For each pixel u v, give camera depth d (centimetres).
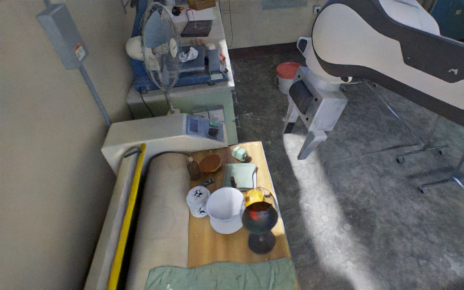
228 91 165.6
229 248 81.1
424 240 175.5
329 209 194.9
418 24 32.0
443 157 232.3
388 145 244.6
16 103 74.8
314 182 214.1
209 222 87.9
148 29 103.7
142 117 162.9
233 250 80.6
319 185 211.7
